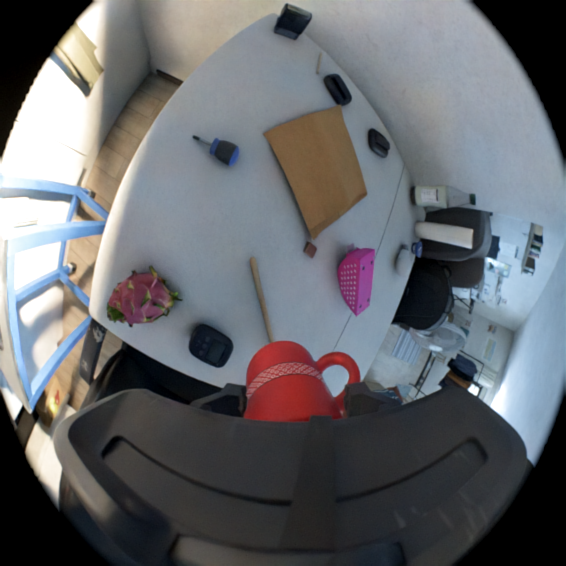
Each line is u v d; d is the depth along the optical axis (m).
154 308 0.224
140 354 0.474
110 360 0.347
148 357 0.492
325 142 0.315
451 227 0.409
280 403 0.099
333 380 0.513
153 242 0.254
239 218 0.310
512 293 1.274
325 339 0.455
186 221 0.273
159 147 0.221
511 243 0.936
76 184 0.401
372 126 0.387
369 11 0.122
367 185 0.415
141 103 0.568
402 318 0.823
